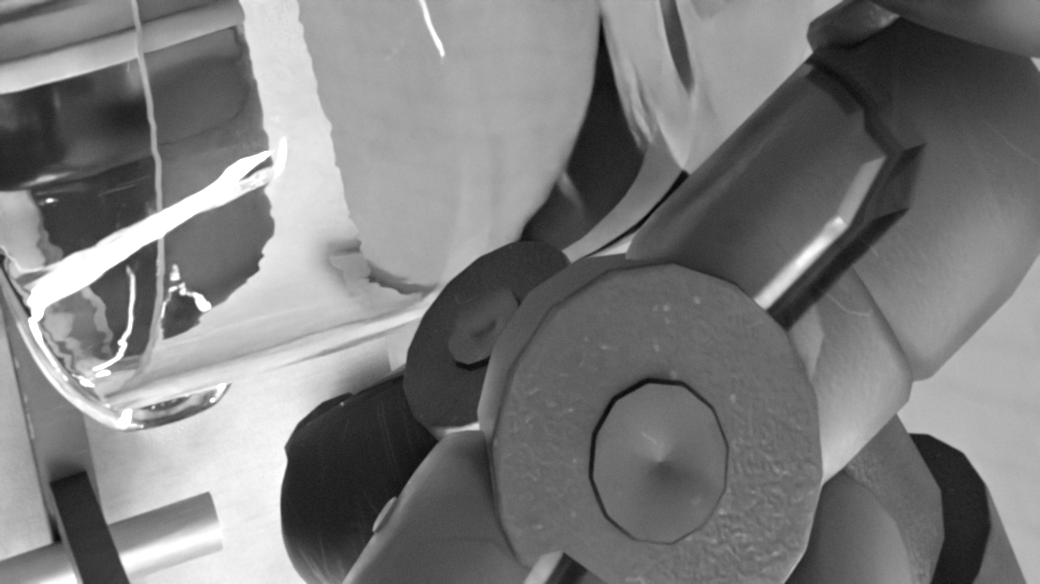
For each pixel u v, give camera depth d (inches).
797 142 4.59
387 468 6.32
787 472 4.48
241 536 79.90
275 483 80.14
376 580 4.61
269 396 79.76
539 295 4.87
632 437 4.44
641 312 4.45
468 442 4.68
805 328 4.50
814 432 4.49
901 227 4.51
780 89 4.79
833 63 4.67
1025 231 4.63
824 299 4.51
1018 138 4.57
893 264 4.51
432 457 4.75
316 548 6.41
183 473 78.96
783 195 4.55
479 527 4.50
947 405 10.78
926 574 5.70
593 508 4.46
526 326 4.66
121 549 73.85
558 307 4.44
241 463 79.64
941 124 4.52
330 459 6.41
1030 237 4.65
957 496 6.14
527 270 6.36
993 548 6.03
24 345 73.94
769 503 4.48
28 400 74.16
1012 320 10.05
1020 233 4.62
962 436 10.71
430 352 6.39
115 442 78.03
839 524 5.23
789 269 4.51
